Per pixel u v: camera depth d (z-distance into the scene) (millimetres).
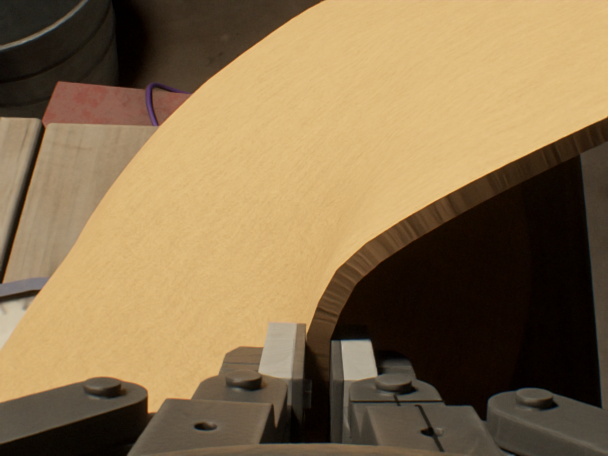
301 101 232
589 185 1241
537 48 181
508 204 327
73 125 393
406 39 222
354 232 161
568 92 158
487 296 281
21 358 243
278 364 139
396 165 174
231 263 214
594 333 328
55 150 385
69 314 239
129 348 220
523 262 296
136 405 116
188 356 208
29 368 239
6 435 102
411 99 197
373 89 214
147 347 217
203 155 241
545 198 361
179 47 1416
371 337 274
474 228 299
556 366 321
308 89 235
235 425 95
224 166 234
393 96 205
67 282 247
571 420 113
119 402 116
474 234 296
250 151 231
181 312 216
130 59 1407
